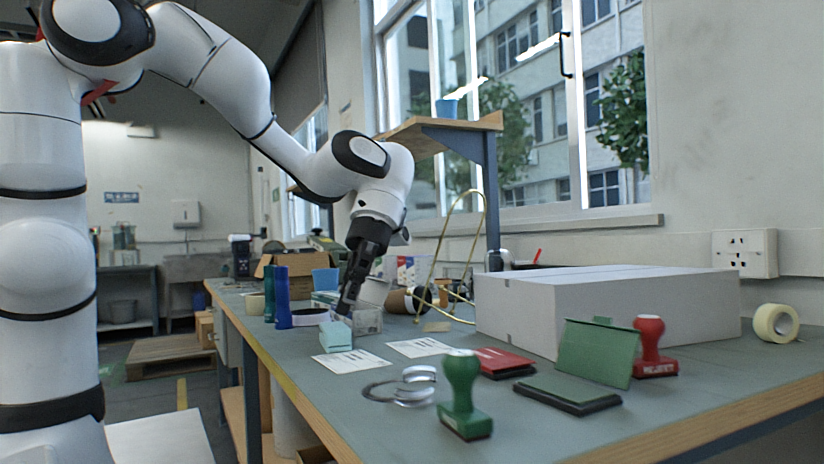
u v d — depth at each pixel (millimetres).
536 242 1257
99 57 592
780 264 748
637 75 3904
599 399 411
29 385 581
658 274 634
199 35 676
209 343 3558
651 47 957
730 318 650
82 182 650
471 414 370
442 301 1045
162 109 5580
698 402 419
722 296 646
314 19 3072
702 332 634
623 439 353
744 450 835
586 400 405
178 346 3731
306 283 1326
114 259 5039
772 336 607
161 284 5552
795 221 749
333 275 1130
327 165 800
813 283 731
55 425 591
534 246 1265
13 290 531
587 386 442
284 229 4402
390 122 2371
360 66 2414
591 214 1200
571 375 515
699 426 395
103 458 642
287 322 871
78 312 605
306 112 3351
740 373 496
